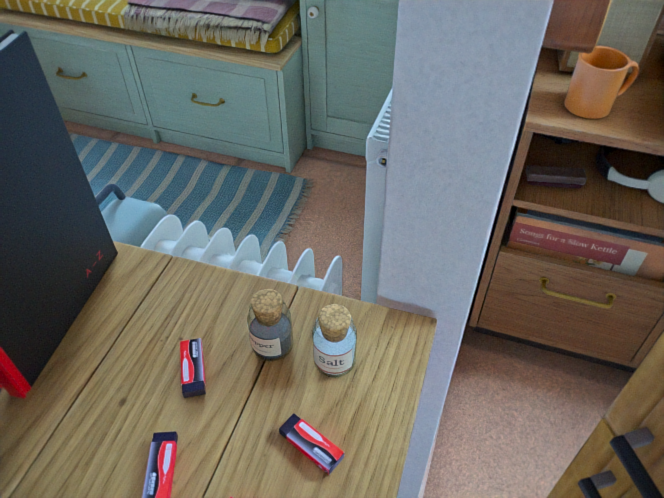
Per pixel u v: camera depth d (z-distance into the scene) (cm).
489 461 129.2
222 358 59.4
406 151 50.0
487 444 131.9
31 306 55.3
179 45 176.2
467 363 146.5
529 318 137.5
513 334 144.2
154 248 92.7
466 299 60.9
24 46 49.2
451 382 142.9
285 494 49.9
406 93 46.0
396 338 60.9
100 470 51.5
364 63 177.2
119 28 184.2
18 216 51.6
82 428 54.3
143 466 51.7
